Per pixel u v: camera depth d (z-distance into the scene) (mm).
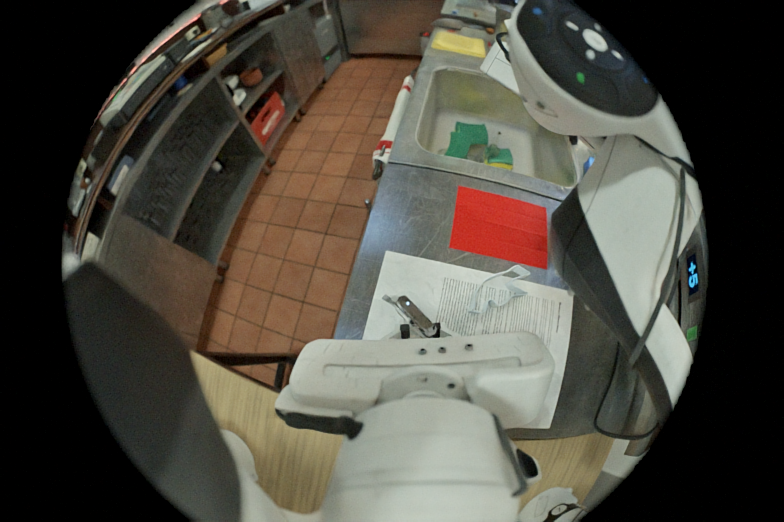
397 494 57
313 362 180
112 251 543
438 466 66
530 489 351
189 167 1043
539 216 406
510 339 183
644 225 81
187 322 1036
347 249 1355
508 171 449
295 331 1237
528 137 711
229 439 423
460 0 876
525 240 395
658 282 85
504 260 388
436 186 441
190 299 1050
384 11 1399
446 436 80
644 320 81
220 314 1297
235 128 1193
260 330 1251
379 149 579
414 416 93
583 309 347
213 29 771
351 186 1483
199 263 1087
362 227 1389
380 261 404
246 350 1220
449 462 68
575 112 69
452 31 680
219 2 578
